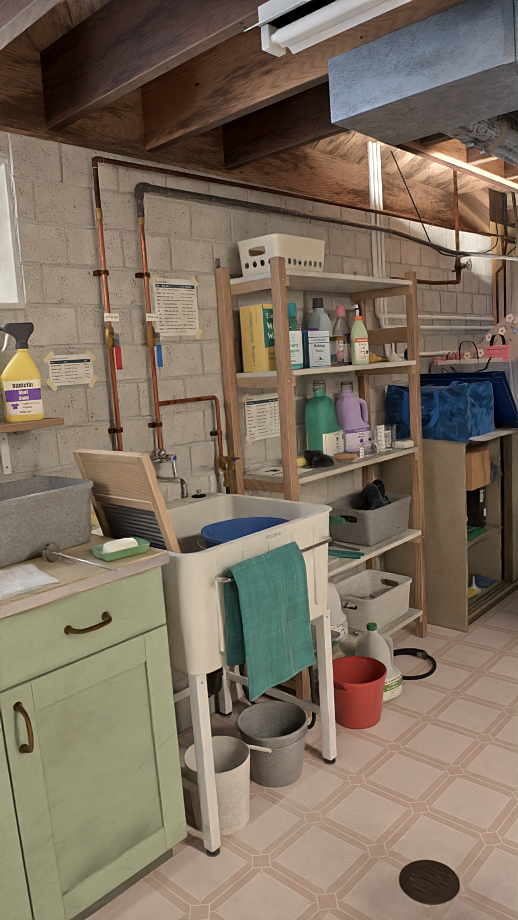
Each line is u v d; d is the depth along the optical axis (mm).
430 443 3060
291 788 2034
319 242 2444
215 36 1584
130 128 2357
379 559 3322
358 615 2825
